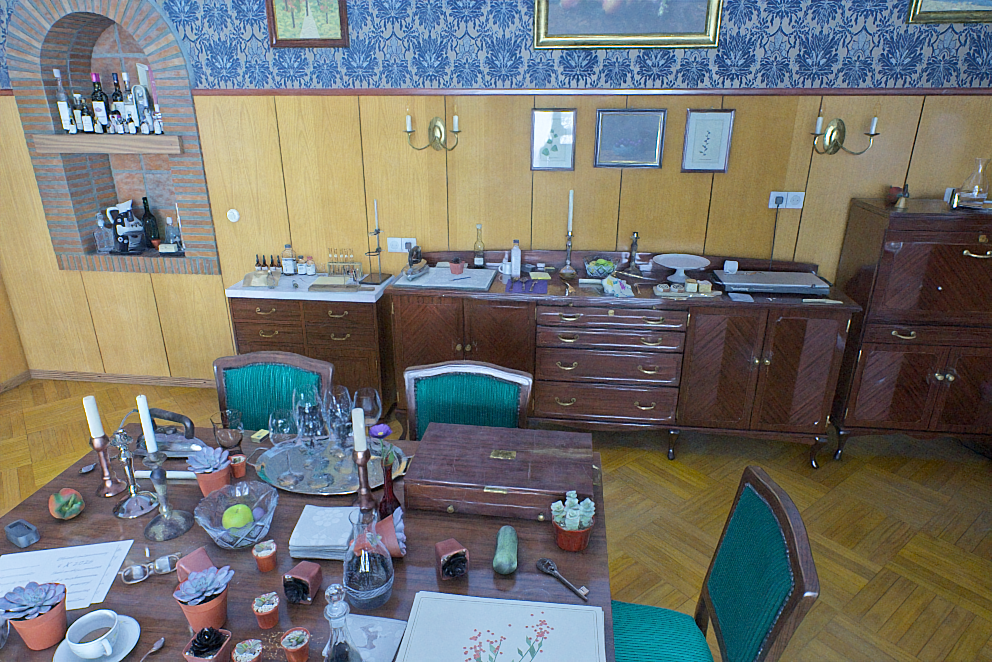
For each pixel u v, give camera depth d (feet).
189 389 13.566
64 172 12.252
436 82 10.928
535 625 4.206
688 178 10.928
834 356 9.928
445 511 5.543
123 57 12.605
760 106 10.384
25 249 13.040
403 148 11.346
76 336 13.655
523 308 10.278
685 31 10.167
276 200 11.991
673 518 9.436
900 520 9.389
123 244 12.883
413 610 4.328
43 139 11.907
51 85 11.852
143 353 13.600
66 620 4.272
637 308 10.920
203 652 3.908
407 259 12.093
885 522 9.346
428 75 10.903
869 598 7.938
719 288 10.425
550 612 4.311
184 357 13.508
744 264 11.191
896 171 10.483
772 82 10.288
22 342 13.886
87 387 13.661
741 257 11.301
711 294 9.962
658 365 10.345
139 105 12.201
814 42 10.011
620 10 10.173
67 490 5.426
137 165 13.377
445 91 10.870
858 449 11.265
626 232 11.394
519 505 5.366
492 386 6.944
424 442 5.998
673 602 7.877
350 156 11.515
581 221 11.422
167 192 13.520
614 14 10.204
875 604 7.845
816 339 9.864
